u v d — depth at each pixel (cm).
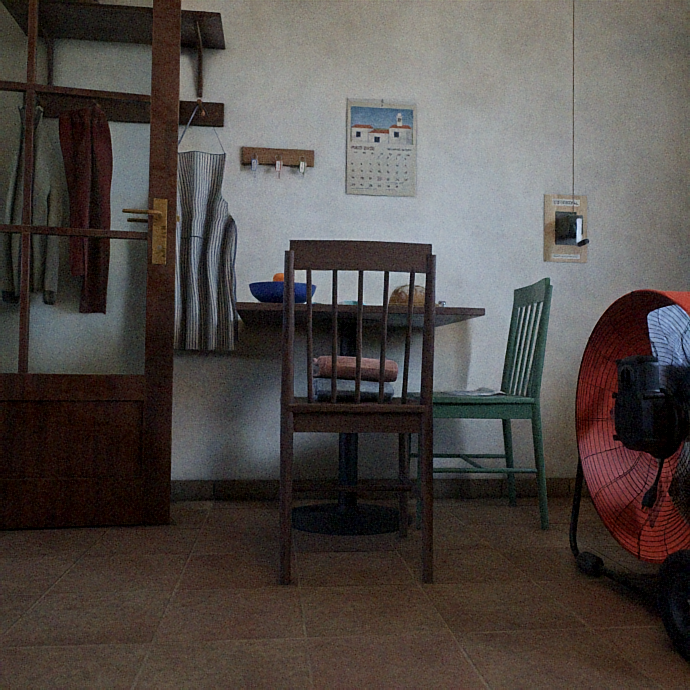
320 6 279.4
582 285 288.8
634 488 183.0
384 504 263.0
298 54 277.6
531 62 289.3
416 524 223.4
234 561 183.8
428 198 282.1
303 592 159.3
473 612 147.7
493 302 283.9
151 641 130.3
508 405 226.5
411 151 281.2
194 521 230.2
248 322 258.9
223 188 272.3
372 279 278.2
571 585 167.2
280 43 276.9
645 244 292.8
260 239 273.4
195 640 130.7
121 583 164.1
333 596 156.8
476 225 284.2
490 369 282.9
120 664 119.9
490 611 148.5
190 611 146.1
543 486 225.5
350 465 234.9
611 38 294.0
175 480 265.8
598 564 171.7
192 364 268.6
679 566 126.2
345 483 234.7
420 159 282.2
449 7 285.9
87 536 208.3
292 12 277.9
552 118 289.6
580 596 159.1
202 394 268.7
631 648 129.7
